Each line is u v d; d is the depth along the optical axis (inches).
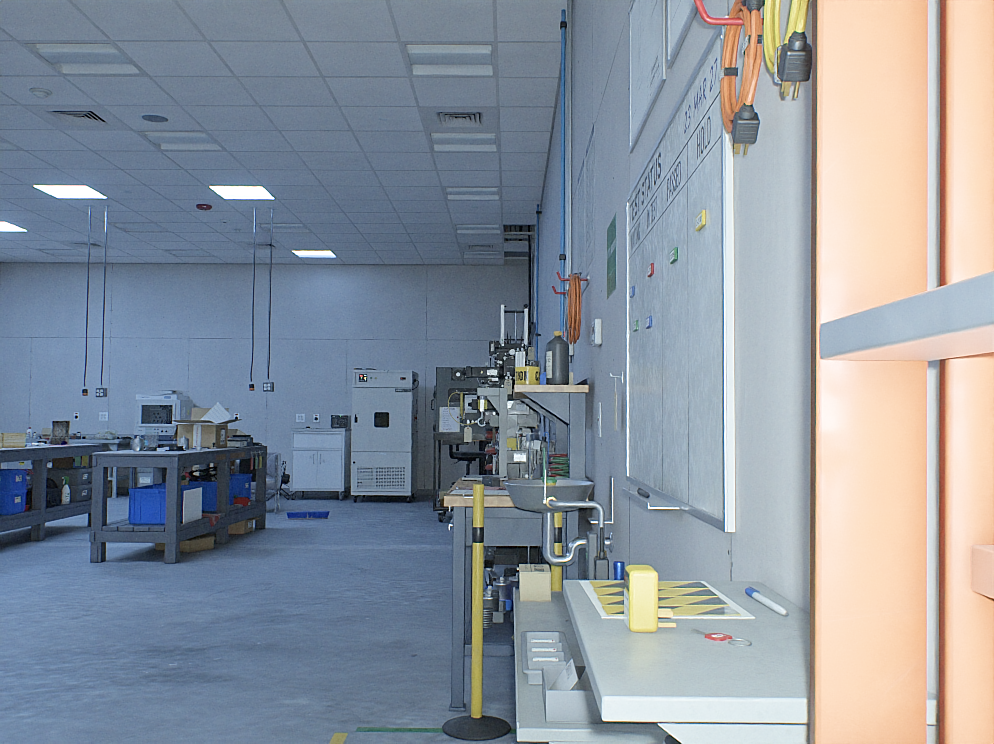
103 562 294.11
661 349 80.31
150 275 567.36
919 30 24.63
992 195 23.86
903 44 24.64
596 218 147.19
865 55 24.64
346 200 401.15
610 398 125.04
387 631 201.57
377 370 510.44
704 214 62.42
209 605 228.05
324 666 172.76
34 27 225.00
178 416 535.80
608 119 130.05
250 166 347.99
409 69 250.09
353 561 299.94
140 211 425.29
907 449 24.52
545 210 363.05
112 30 226.42
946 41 24.34
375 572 278.80
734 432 55.99
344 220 441.74
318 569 283.56
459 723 137.28
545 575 94.64
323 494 559.35
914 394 24.54
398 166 346.53
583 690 59.38
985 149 23.88
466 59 243.36
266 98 273.79
